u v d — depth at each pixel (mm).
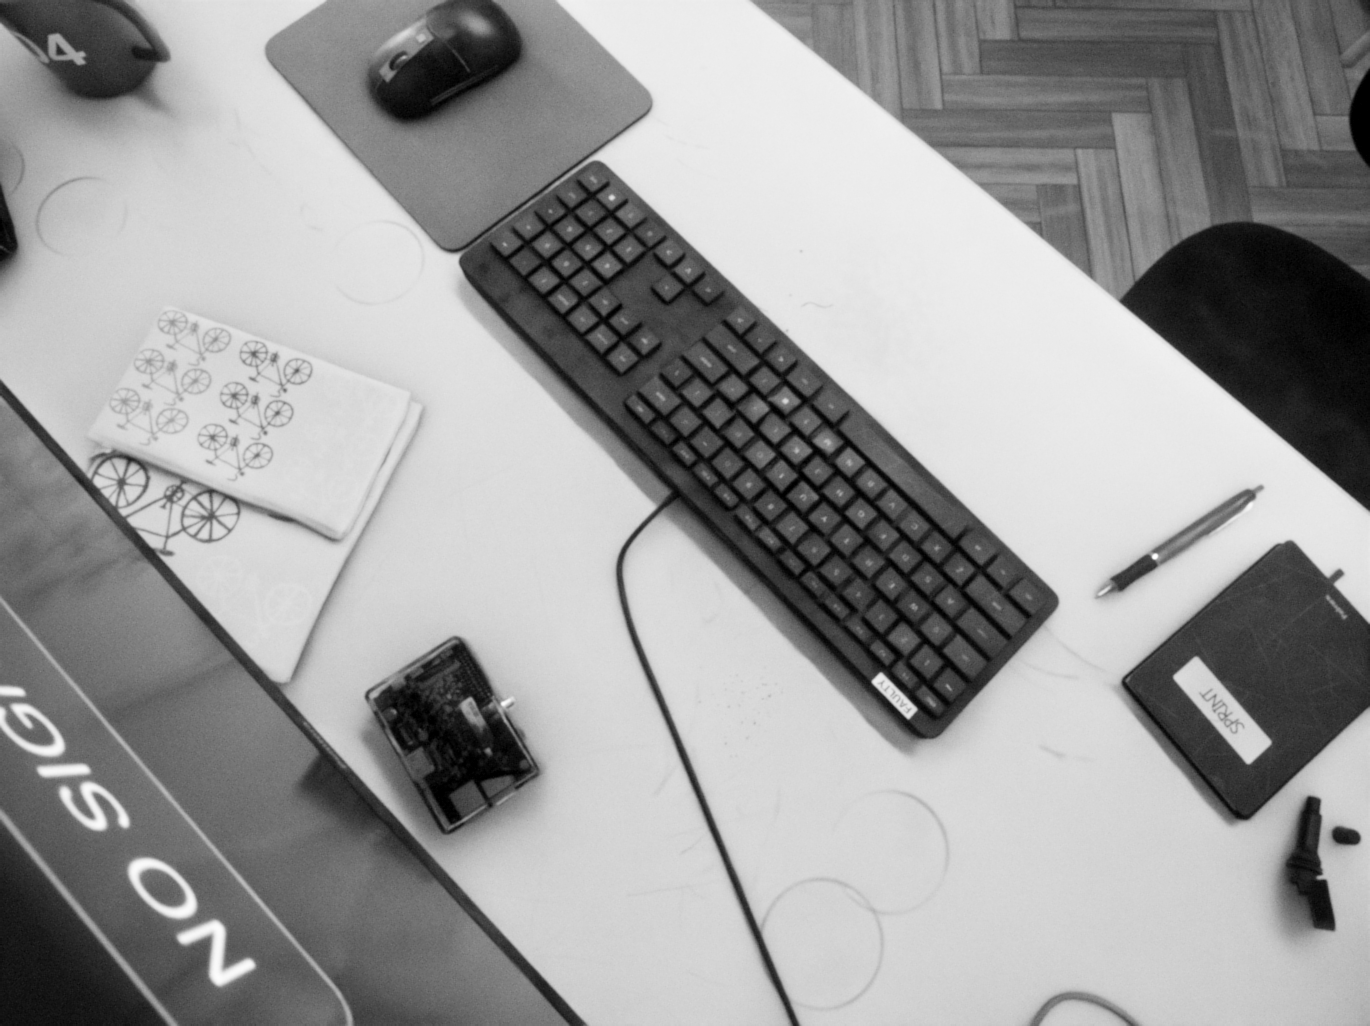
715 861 545
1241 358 887
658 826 548
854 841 549
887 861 547
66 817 218
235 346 596
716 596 582
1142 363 627
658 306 613
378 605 576
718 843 544
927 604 562
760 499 574
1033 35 1557
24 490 362
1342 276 918
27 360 609
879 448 589
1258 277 910
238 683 384
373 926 303
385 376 612
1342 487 858
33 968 172
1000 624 562
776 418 590
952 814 554
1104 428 615
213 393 592
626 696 566
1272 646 571
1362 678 567
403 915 330
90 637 305
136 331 616
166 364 593
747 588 584
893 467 586
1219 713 560
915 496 582
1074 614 585
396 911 328
